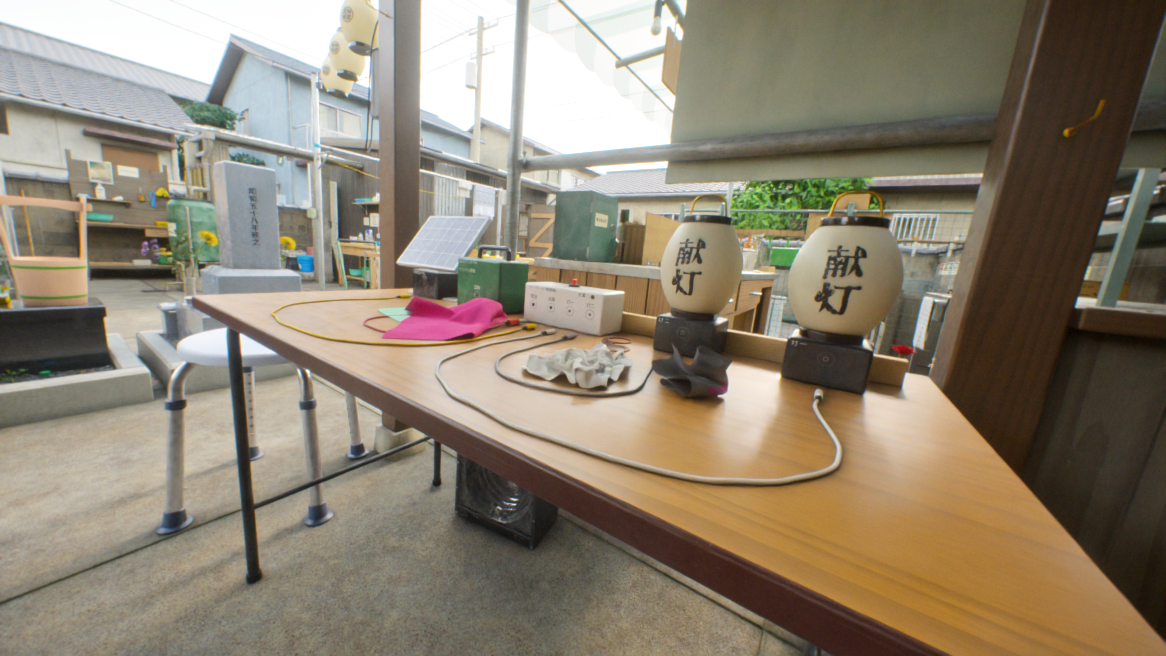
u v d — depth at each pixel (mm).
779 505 254
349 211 7192
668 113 3581
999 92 733
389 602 932
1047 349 519
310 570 1002
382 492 1337
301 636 835
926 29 782
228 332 835
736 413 408
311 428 1138
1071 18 477
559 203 1432
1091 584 204
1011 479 312
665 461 299
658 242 1643
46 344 1769
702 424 373
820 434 371
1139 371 503
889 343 3377
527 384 439
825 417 417
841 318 504
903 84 811
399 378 432
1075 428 541
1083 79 477
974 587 197
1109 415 522
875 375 572
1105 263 1983
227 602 897
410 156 1388
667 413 393
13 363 1702
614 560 1119
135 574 947
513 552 1119
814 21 886
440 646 839
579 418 365
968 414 571
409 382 422
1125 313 467
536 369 499
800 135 887
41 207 5073
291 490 998
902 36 804
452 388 415
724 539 218
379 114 1367
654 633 908
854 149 870
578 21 2316
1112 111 467
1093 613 185
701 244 592
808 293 522
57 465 1331
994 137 583
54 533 1046
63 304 1810
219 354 1029
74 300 1843
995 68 733
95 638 793
